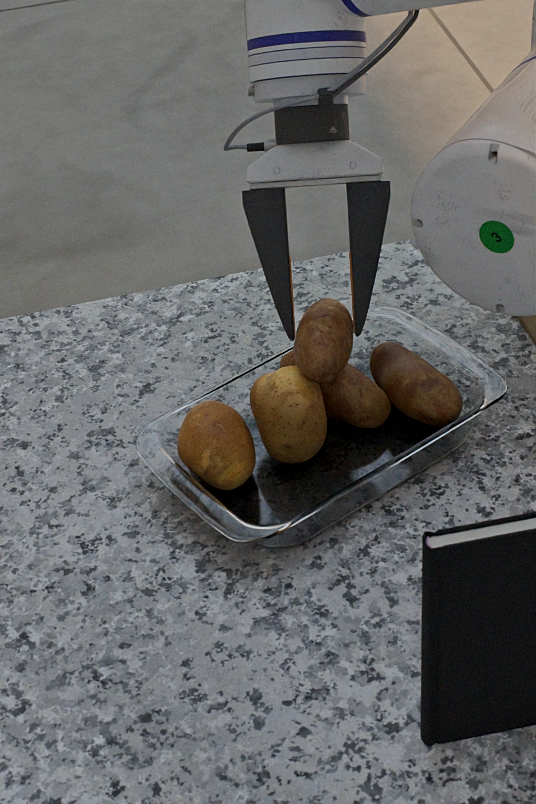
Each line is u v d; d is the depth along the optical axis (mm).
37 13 3998
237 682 1039
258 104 3491
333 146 1155
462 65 3577
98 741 1007
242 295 1414
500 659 935
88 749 1002
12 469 1237
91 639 1081
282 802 957
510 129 1059
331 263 1447
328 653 1054
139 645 1073
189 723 1014
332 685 1031
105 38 3841
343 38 1119
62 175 3291
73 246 3056
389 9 1094
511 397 1265
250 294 1414
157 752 996
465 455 1211
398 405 1221
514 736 985
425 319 1363
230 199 3159
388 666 1041
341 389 1210
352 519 1161
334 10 1109
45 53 3795
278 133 1160
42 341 1378
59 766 992
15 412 1297
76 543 1162
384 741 990
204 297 1416
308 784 967
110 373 1332
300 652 1057
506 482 1182
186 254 3001
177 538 1158
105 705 1031
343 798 956
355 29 1128
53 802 970
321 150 1155
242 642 1068
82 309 1415
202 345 1355
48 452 1251
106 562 1143
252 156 3298
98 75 3673
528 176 1046
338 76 1124
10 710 1033
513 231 1083
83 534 1169
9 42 3864
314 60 1113
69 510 1192
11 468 1238
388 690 1024
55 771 989
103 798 970
